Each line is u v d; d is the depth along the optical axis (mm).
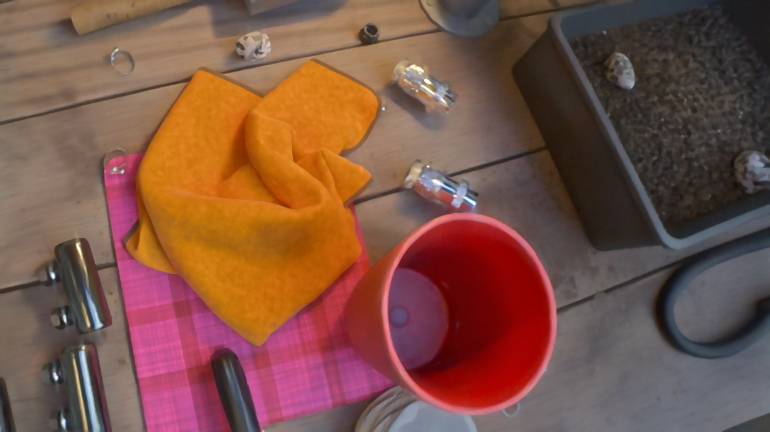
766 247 380
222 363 307
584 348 353
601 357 351
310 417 328
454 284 337
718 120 377
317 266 339
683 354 356
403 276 350
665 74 390
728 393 349
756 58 401
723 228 310
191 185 360
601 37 394
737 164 359
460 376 294
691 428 339
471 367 296
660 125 371
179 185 354
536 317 271
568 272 371
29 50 397
